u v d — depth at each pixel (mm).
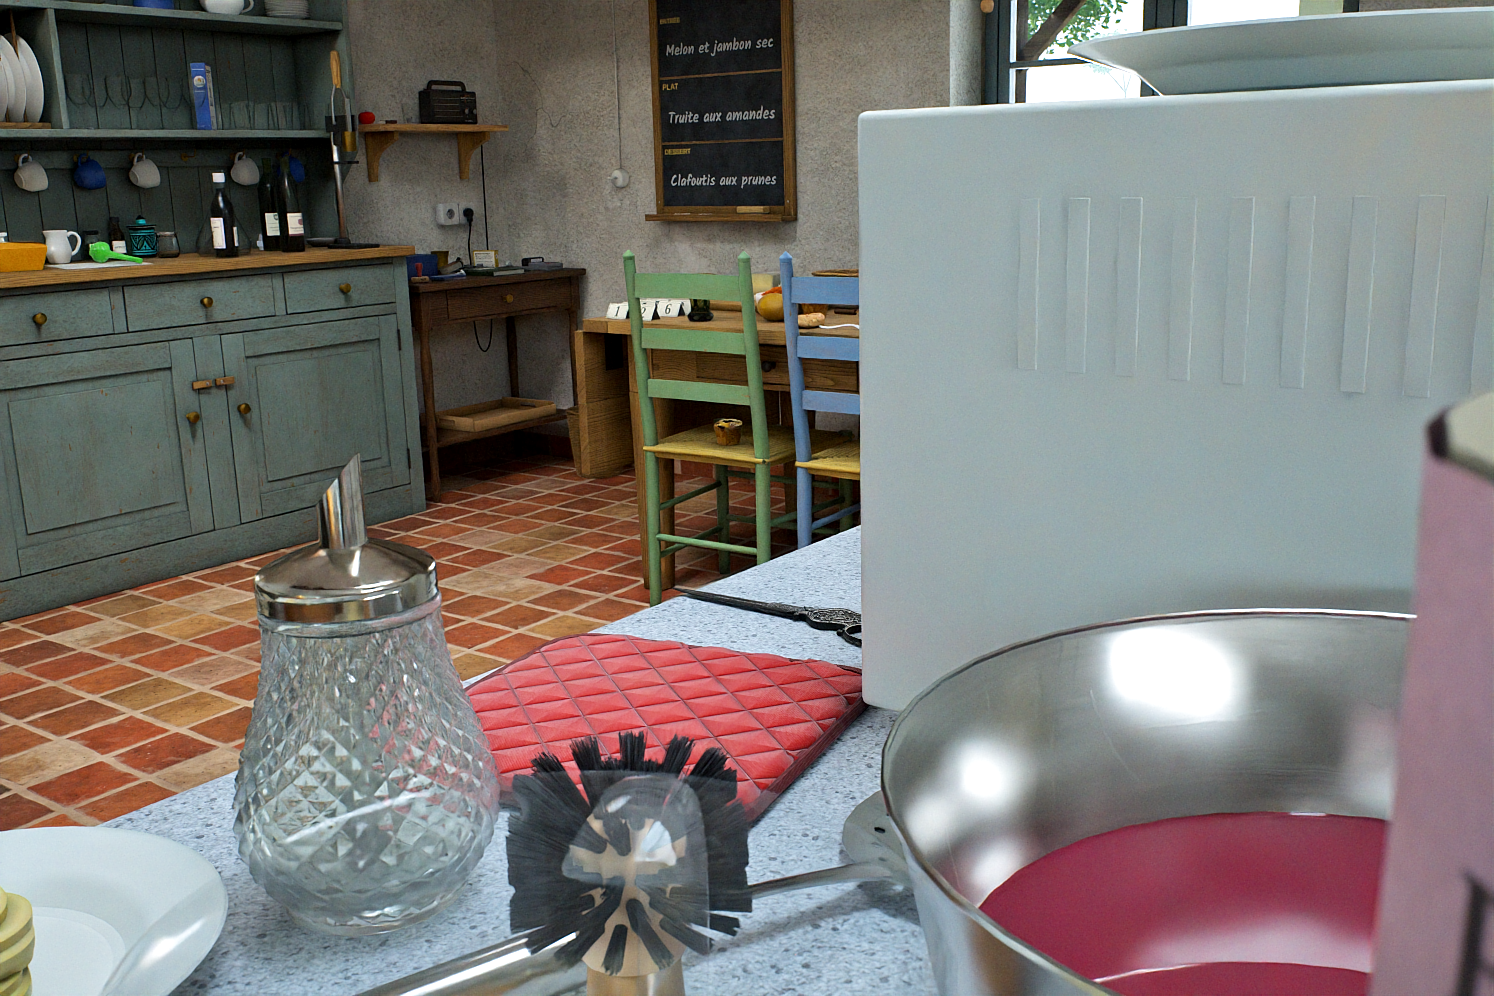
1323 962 345
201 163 4575
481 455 5768
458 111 5304
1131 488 529
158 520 4125
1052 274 531
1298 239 474
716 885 325
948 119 544
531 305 5299
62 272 3787
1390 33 469
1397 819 73
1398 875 73
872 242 575
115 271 3903
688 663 698
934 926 288
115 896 480
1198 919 366
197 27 4457
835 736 616
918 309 569
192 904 463
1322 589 493
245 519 4358
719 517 4037
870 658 618
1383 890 74
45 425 3830
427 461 5544
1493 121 433
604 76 5275
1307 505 491
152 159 4440
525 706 648
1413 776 71
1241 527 506
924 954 454
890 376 583
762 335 3440
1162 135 496
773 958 454
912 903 485
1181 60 524
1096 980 340
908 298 570
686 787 334
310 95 4801
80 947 462
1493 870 64
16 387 3753
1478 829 66
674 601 831
